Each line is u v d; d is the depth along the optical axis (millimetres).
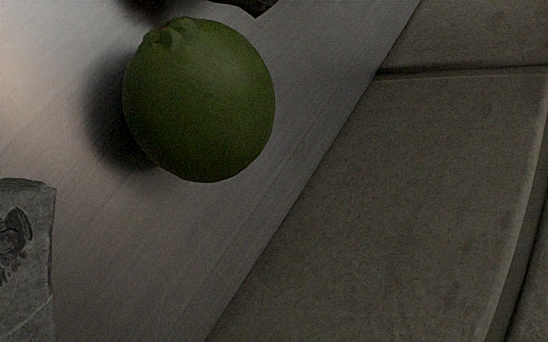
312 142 299
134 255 208
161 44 168
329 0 307
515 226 206
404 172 270
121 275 203
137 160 208
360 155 302
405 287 213
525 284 181
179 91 163
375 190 272
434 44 356
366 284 226
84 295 189
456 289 198
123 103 178
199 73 163
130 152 205
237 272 256
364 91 342
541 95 256
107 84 195
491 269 196
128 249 206
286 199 283
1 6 156
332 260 249
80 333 187
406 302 207
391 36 369
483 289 191
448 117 286
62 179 182
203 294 238
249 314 248
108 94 196
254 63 179
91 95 190
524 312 171
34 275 147
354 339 206
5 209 139
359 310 217
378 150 297
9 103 163
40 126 174
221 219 246
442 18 380
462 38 342
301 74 288
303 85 290
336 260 247
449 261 211
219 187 244
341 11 318
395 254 231
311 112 297
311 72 296
